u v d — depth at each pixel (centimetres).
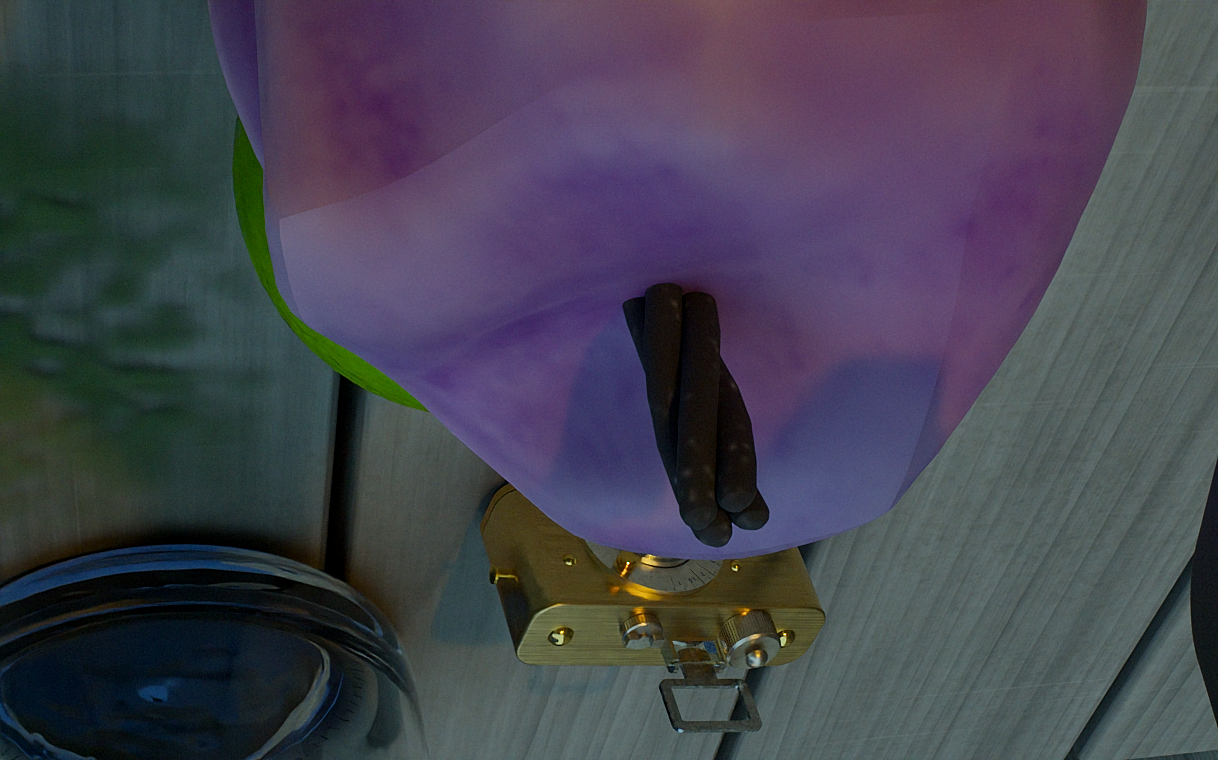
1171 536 41.0
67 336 30.9
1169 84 30.8
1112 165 32.0
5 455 32.8
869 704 44.1
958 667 43.5
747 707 34.7
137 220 29.3
